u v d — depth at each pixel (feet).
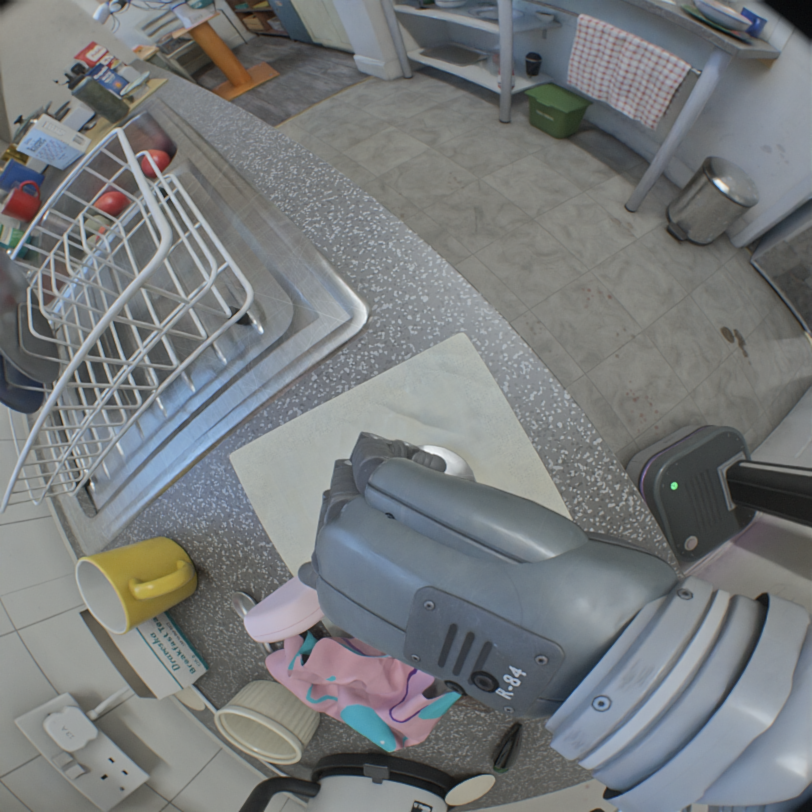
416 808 0.532
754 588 1.721
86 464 1.081
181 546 0.932
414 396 0.777
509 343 0.735
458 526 0.264
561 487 0.701
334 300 0.822
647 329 3.193
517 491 0.721
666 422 3.130
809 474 1.246
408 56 3.385
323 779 0.695
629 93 1.647
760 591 1.631
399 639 0.274
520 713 0.187
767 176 1.542
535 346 3.505
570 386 3.411
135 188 1.775
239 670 0.887
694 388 3.041
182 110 1.093
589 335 3.364
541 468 0.710
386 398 0.792
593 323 3.352
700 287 2.989
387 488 0.305
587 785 1.071
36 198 1.413
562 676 0.171
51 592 0.886
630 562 0.198
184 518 0.927
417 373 0.777
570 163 3.358
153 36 3.334
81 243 1.757
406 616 0.265
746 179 1.698
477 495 0.277
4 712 0.327
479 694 0.214
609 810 0.726
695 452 2.384
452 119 3.734
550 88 2.724
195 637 0.929
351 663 0.649
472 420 0.748
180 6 1.872
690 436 2.623
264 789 0.564
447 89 3.753
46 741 0.345
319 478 0.824
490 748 0.688
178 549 0.900
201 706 0.925
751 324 2.789
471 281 3.671
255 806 0.476
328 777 0.696
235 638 0.887
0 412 1.096
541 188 3.467
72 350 1.135
